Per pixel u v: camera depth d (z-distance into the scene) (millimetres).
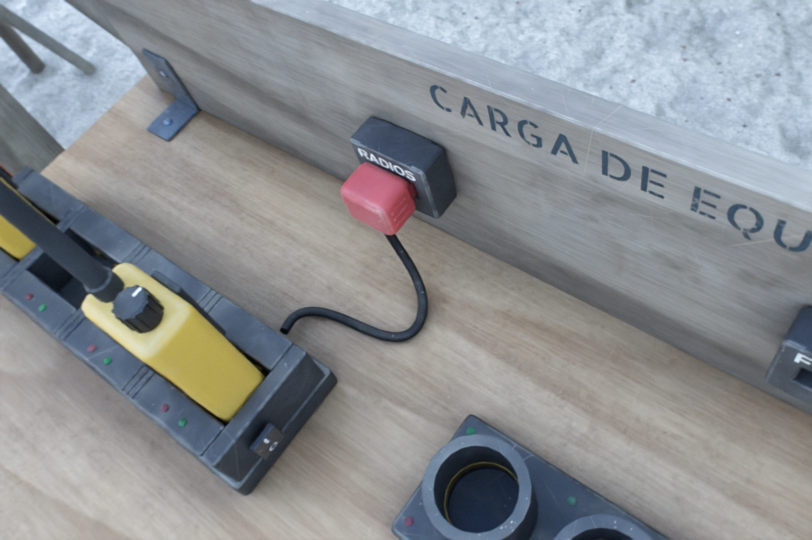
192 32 497
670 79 1483
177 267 466
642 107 1461
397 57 360
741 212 293
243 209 555
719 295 352
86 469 468
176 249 548
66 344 499
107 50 1943
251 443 409
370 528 410
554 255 427
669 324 407
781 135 1357
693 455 394
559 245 413
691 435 399
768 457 385
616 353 433
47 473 472
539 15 1661
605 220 361
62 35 2024
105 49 1947
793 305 321
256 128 573
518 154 363
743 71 1454
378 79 390
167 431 448
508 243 453
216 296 447
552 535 375
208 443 397
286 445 442
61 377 509
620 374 425
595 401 420
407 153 405
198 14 467
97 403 492
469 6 1728
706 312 372
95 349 446
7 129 763
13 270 495
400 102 395
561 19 1639
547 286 466
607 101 315
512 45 1630
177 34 517
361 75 398
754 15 1524
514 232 436
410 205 420
